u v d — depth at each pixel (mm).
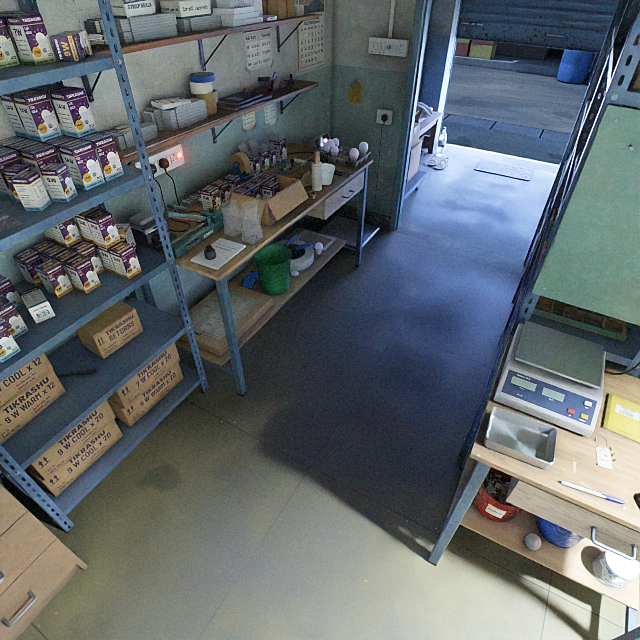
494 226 3622
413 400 2198
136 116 1330
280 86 2384
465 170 4578
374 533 1686
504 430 1121
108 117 1664
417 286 2954
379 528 1701
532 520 1545
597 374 1138
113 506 1760
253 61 2273
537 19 4054
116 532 1678
